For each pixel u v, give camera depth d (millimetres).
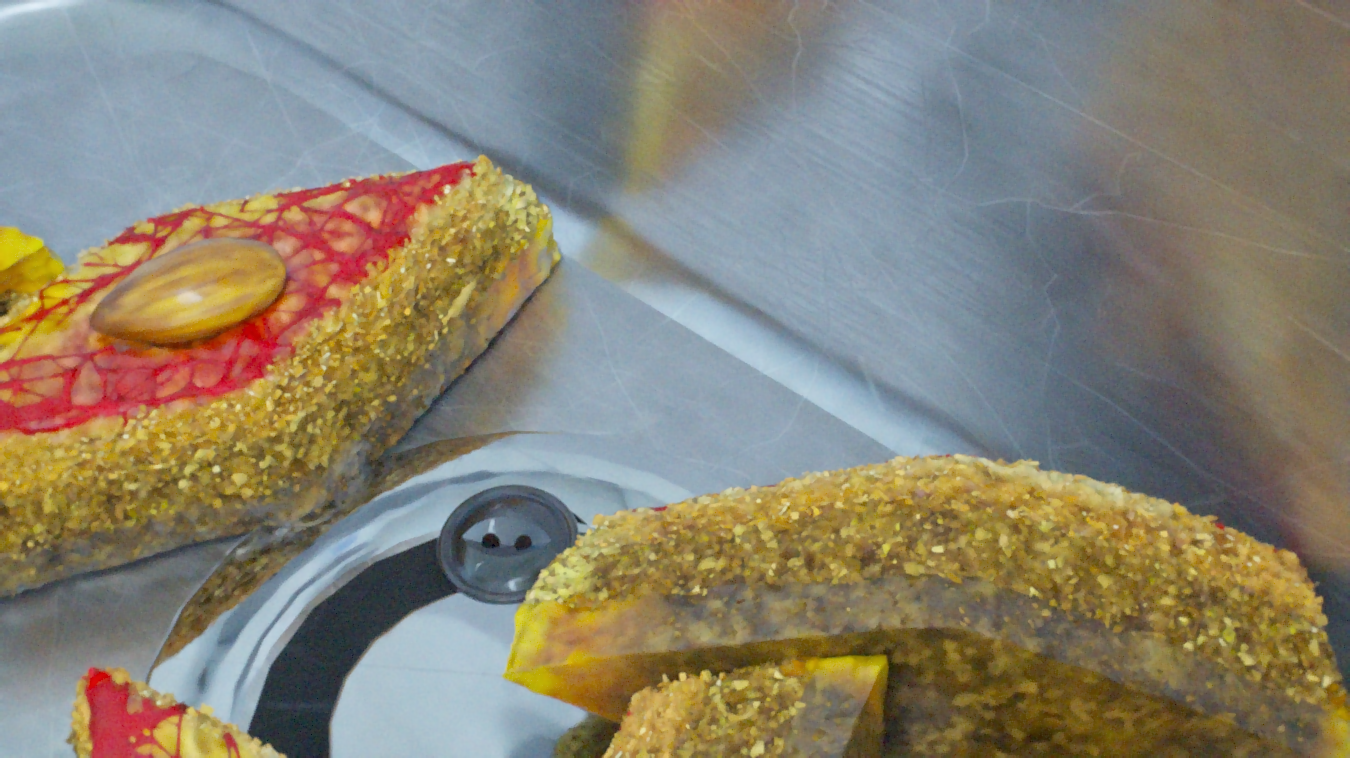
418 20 448
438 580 416
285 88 470
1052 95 369
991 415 415
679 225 436
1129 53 356
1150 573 376
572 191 447
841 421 426
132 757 371
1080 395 400
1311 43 337
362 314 413
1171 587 376
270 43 473
